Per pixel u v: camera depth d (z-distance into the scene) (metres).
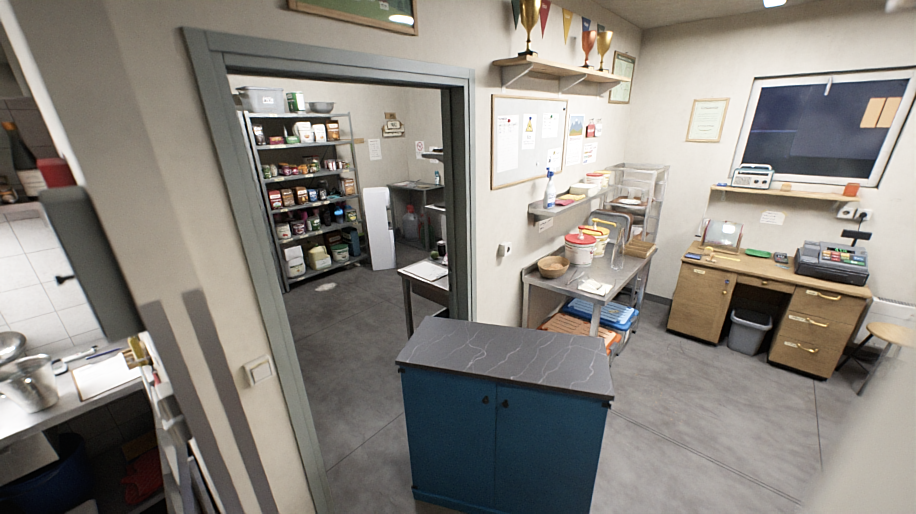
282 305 1.197
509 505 1.682
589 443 1.415
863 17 2.322
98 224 0.718
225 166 0.974
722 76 2.870
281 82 4.041
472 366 1.450
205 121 0.925
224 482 1.017
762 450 2.078
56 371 1.545
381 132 5.202
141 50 0.806
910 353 0.099
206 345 0.898
